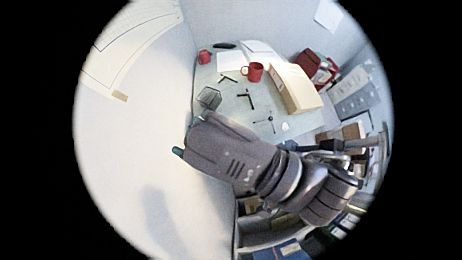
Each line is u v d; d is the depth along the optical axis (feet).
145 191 0.235
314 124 1.129
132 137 0.291
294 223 1.050
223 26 1.515
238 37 1.994
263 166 0.221
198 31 1.493
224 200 1.632
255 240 0.885
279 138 1.113
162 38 0.478
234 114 1.251
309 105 0.982
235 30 1.711
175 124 0.852
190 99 1.396
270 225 1.274
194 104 1.343
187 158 0.266
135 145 0.302
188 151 0.265
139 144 0.338
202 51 1.412
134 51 0.207
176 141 0.802
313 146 1.909
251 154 0.237
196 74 1.576
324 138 2.946
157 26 0.296
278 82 1.263
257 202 2.327
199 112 1.292
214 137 0.253
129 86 0.266
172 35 0.656
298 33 1.506
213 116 0.277
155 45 0.416
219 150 0.245
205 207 0.787
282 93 1.247
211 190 1.224
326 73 2.197
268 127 1.170
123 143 0.214
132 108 0.311
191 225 0.374
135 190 0.172
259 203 2.228
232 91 1.373
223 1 0.670
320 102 0.992
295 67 1.247
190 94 1.420
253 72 1.178
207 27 1.441
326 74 2.226
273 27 1.526
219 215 1.003
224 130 0.271
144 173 0.299
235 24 1.488
